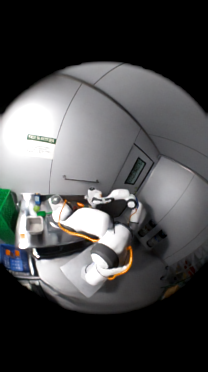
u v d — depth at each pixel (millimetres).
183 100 151
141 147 1211
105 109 614
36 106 305
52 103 366
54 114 445
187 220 1149
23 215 551
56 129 541
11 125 260
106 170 1143
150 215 1933
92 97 478
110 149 964
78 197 1131
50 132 529
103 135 805
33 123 391
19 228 431
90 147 825
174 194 1481
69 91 352
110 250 192
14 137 346
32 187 709
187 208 1195
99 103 547
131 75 172
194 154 618
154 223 1688
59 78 199
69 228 313
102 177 1185
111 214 2221
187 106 171
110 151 983
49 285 441
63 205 437
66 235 649
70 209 482
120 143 977
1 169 383
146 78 152
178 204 1382
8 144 335
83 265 543
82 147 780
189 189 1193
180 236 1195
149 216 1953
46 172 724
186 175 1252
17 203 665
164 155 1533
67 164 807
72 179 874
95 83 341
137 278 931
